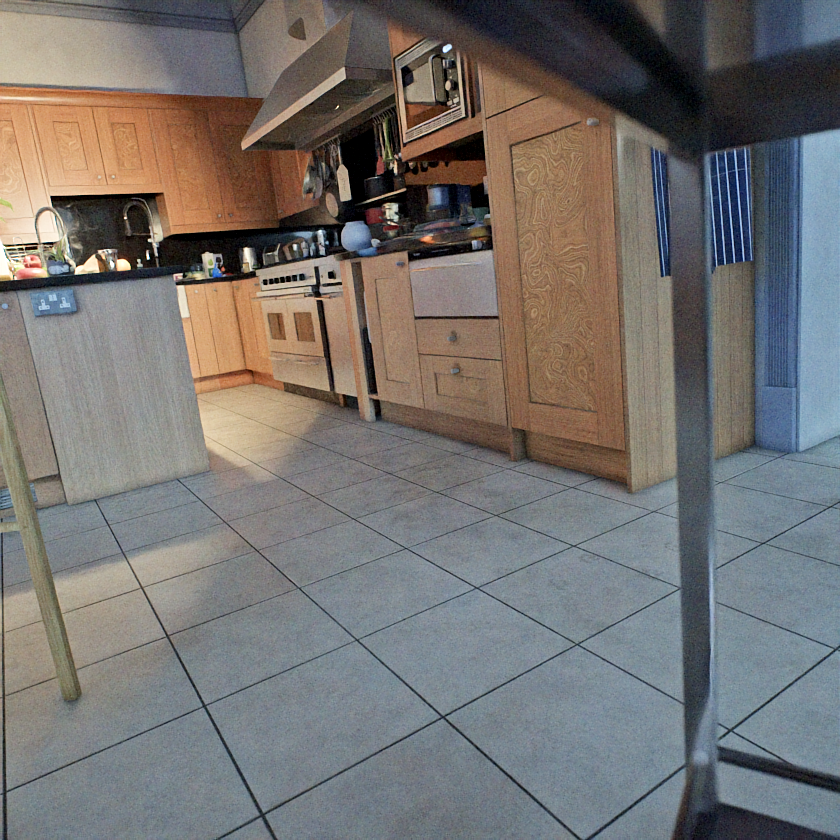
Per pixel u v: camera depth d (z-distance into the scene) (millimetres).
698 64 323
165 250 5603
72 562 2059
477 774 1014
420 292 2886
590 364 2139
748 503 1921
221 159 5453
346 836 928
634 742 1043
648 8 240
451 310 2717
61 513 2575
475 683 1235
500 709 1156
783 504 1886
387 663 1331
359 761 1072
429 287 2819
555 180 2101
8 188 4693
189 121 5284
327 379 4066
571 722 1104
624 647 1295
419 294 2896
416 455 2824
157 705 1279
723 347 2263
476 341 2617
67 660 1310
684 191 459
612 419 2098
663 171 1986
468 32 167
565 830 898
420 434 3181
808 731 1025
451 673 1274
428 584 1648
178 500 2571
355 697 1235
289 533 2095
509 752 1052
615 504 2028
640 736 1054
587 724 1095
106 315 2651
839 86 413
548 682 1215
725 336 2261
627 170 1904
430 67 2950
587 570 1626
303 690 1274
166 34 5424
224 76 5710
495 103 2247
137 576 1897
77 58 5107
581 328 2139
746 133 448
